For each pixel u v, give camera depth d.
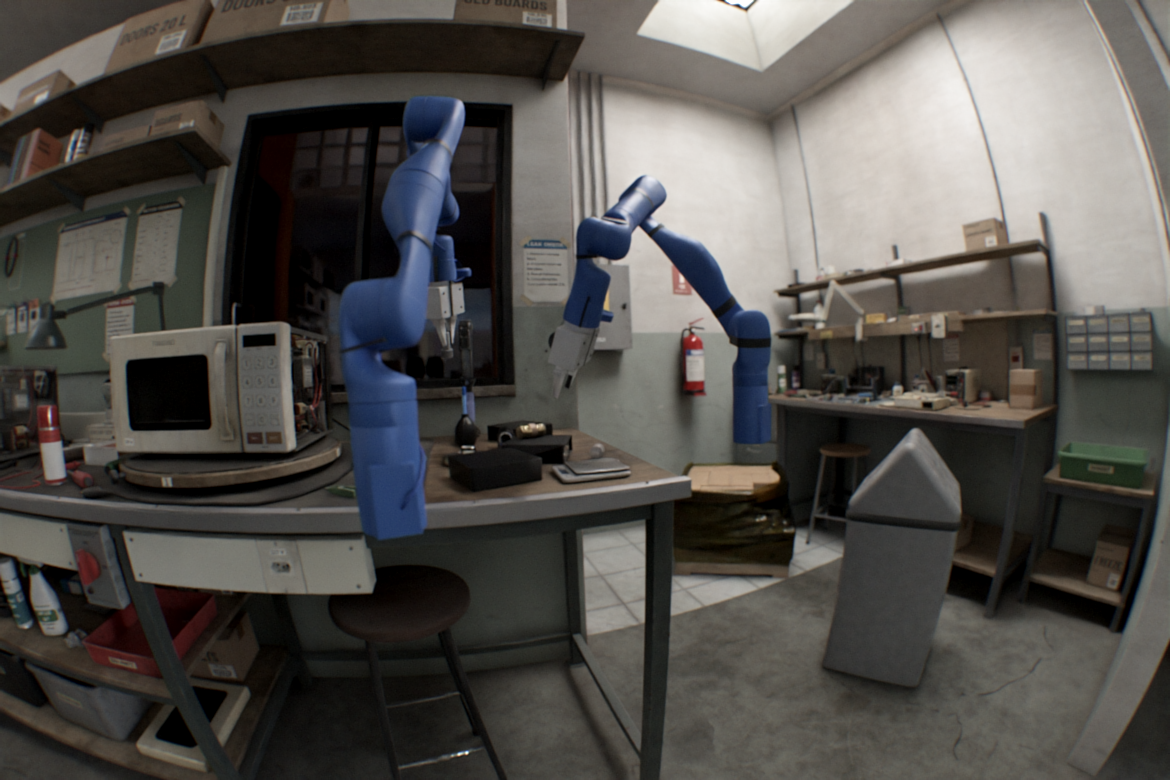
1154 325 0.779
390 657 1.217
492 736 1.023
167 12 0.702
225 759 0.496
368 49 1.074
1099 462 0.899
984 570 1.246
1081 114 0.912
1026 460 1.472
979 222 1.518
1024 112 1.219
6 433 0.505
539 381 1.424
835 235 2.741
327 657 1.147
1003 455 1.611
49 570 0.623
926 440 1.215
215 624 0.744
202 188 1.033
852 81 2.286
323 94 1.164
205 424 0.640
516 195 1.388
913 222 2.098
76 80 0.726
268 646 1.088
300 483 0.712
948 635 1.151
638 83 2.807
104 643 0.475
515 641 1.358
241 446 0.665
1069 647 0.748
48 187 0.657
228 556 0.520
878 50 1.988
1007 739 0.566
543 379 1.428
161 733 0.511
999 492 1.615
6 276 0.657
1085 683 0.555
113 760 0.353
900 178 2.126
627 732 0.904
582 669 1.385
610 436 2.806
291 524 0.546
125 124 0.885
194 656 0.598
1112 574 0.770
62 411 0.851
